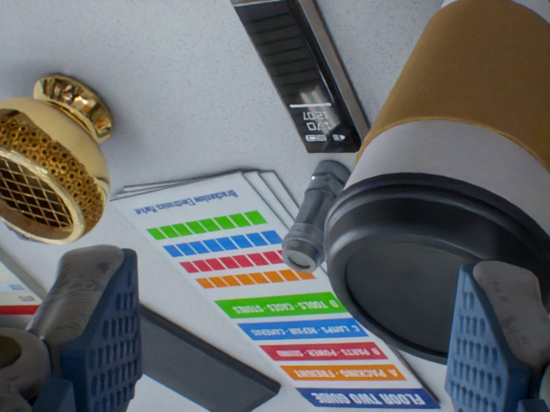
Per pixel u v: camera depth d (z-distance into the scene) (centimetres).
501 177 19.7
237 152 38.0
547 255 19.6
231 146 37.8
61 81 38.0
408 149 20.6
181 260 46.9
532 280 13.3
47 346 11.2
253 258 43.8
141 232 46.1
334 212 21.4
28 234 39.6
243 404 59.4
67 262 13.4
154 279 51.0
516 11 23.7
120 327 13.0
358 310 22.9
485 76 21.7
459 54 22.5
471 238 18.9
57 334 11.3
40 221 40.6
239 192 39.6
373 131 22.5
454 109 20.9
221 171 39.6
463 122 20.7
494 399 11.6
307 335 48.2
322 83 30.6
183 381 60.3
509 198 19.4
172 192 41.7
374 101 32.2
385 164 20.7
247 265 44.5
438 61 22.7
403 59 30.0
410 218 19.4
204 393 60.6
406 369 47.1
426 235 19.2
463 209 19.1
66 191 35.1
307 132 33.1
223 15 31.6
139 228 45.8
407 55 29.7
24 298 60.0
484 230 19.0
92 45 35.8
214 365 55.7
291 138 35.8
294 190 38.6
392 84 31.1
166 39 33.8
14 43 37.8
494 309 12.5
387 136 21.7
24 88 40.3
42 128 34.7
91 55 36.4
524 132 20.7
